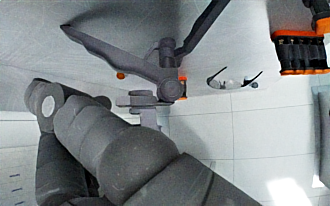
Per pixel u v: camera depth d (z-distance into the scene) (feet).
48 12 0.461
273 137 2.681
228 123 3.084
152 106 0.578
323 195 2.050
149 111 0.570
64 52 0.823
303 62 0.650
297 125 2.488
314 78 2.373
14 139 0.874
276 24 0.613
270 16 0.557
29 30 0.535
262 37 0.759
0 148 0.765
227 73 1.559
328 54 2.229
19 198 0.799
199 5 0.528
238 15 0.579
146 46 0.876
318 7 0.230
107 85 1.824
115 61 0.580
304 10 0.468
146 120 0.565
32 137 1.013
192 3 0.517
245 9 0.533
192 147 3.356
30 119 1.017
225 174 3.012
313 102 2.357
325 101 2.066
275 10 0.510
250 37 0.771
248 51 0.971
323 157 2.084
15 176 0.819
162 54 0.629
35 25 0.514
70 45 0.752
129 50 0.912
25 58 0.794
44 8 0.434
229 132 3.061
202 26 0.501
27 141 0.969
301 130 2.443
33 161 0.978
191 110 3.427
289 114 2.576
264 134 2.763
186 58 1.104
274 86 2.738
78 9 0.487
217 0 0.430
